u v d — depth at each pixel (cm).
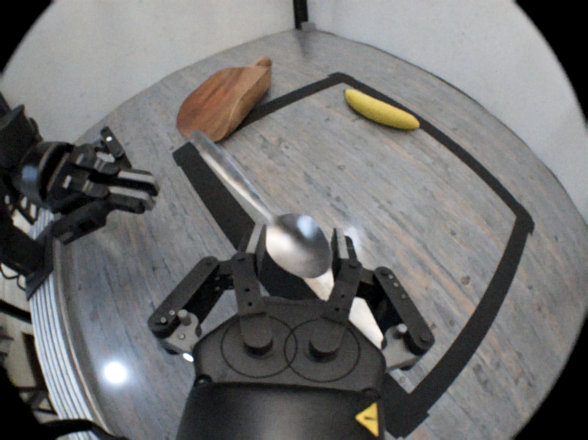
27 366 47.6
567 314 13.6
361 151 33.5
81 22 26.8
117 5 30.7
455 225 25.9
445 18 31.4
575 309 13.0
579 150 16.7
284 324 9.8
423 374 17.9
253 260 14.2
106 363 20.6
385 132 35.3
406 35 45.0
